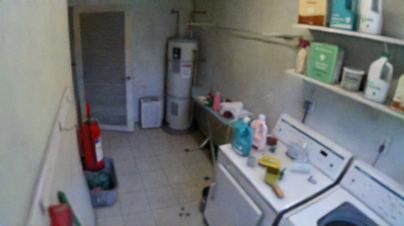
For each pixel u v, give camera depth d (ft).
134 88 11.953
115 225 5.947
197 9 10.813
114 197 6.712
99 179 7.404
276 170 3.712
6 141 1.120
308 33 4.671
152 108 11.524
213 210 5.111
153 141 10.660
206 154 9.474
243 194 3.906
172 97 10.978
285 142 4.901
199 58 11.198
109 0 10.166
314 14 3.778
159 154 9.607
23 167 1.328
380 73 2.532
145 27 10.994
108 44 10.153
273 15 5.838
